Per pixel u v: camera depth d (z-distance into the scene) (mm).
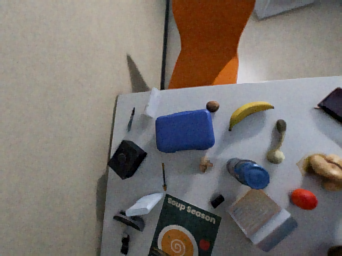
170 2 1590
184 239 420
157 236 447
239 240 377
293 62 1054
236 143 430
